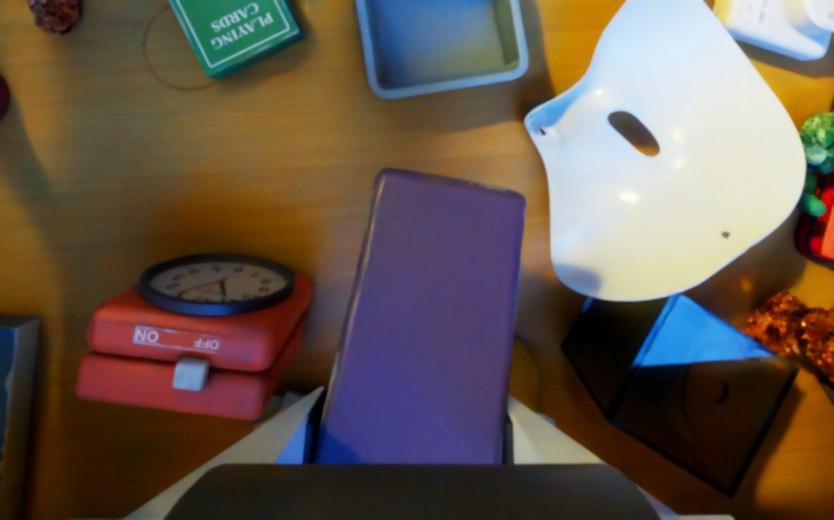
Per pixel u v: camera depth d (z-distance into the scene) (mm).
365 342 155
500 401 151
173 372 220
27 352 289
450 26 321
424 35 319
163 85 311
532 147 322
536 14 327
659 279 252
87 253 302
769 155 246
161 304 225
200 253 306
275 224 310
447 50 320
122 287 302
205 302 226
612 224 286
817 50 309
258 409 221
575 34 328
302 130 314
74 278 301
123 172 307
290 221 310
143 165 308
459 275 166
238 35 297
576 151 304
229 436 300
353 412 147
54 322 299
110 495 295
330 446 143
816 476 318
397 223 172
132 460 296
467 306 162
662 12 275
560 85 325
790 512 316
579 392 313
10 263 300
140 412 298
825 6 290
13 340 280
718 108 272
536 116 320
